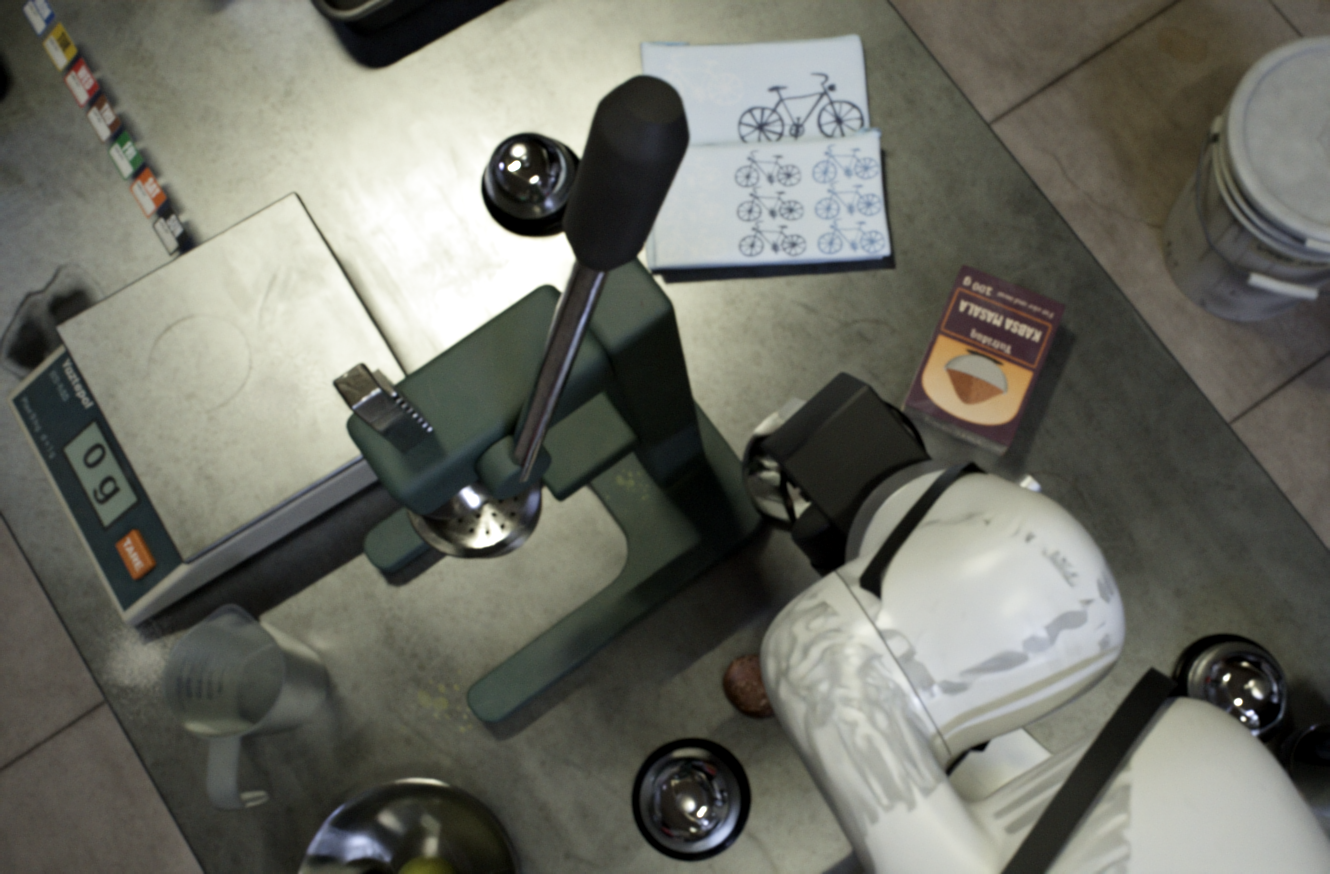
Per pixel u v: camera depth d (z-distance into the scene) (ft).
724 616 2.942
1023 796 1.230
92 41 3.265
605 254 1.389
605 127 1.249
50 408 2.924
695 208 3.116
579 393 1.948
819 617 1.329
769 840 2.831
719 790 2.721
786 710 1.327
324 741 2.875
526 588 2.955
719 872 2.816
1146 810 1.159
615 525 2.989
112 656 2.916
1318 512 5.952
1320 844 1.167
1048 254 3.145
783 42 3.236
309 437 2.800
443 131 3.213
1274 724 2.783
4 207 3.162
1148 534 2.989
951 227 3.160
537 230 3.132
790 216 3.112
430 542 2.257
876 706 1.262
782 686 1.332
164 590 2.824
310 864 2.678
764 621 2.940
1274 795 1.175
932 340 2.986
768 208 3.118
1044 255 3.144
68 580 2.955
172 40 3.267
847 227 3.107
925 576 1.295
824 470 1.610
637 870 2.816
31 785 5.652
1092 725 2.890
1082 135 6.378
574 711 2.892
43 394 2.931
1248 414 6.057
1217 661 2.804
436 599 2.948
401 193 3.174
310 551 2.972
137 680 2.904
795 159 3.144
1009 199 3.177
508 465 1.878
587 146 1.291
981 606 1.263
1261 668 2.773
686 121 1.272
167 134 3.208
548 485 2.418
